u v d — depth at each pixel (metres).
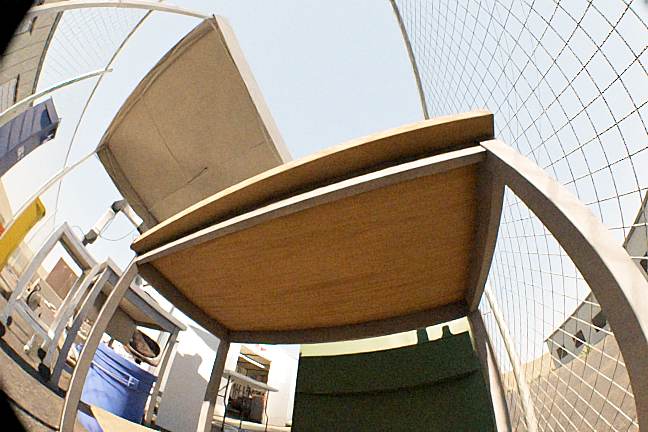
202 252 0.513
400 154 0.344
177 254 0.527
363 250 0.486
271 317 0.718
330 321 0.714
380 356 0.745
